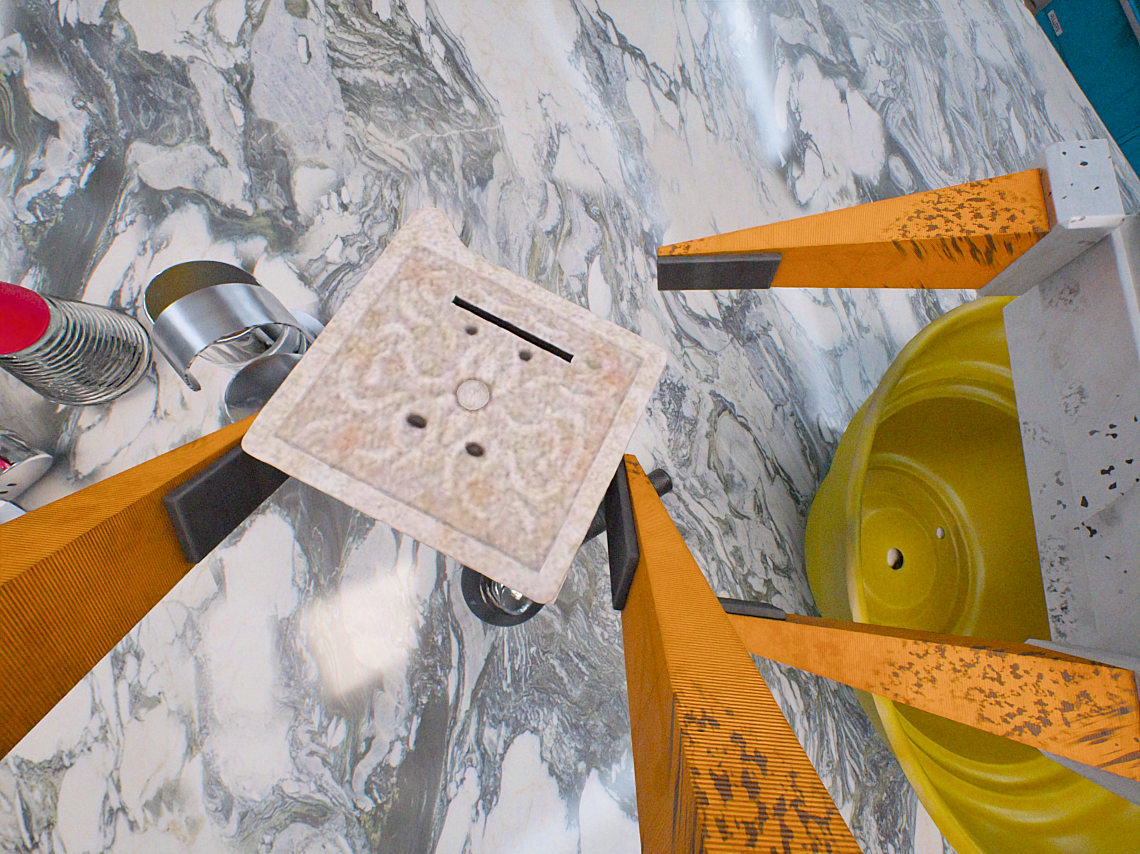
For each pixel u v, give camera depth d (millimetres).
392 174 316
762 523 328
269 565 253
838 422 361
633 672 64
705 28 414
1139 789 72
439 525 76
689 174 377
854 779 306
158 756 226
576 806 265
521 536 78
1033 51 530
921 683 80
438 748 255
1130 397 88
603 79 376
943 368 284
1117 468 90
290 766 238
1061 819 237
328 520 265
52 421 244
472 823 251
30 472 222
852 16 466
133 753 224
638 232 354
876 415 206
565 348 88
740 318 360
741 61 417
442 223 92
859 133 434
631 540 73
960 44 500
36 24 282
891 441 338
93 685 226
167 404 257
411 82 334
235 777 232
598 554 297
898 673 81
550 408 84
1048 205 97
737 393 345
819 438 354
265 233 289
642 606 65
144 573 64
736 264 114
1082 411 99
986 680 78
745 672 51
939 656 81
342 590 259
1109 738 73
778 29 437
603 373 87
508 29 364
